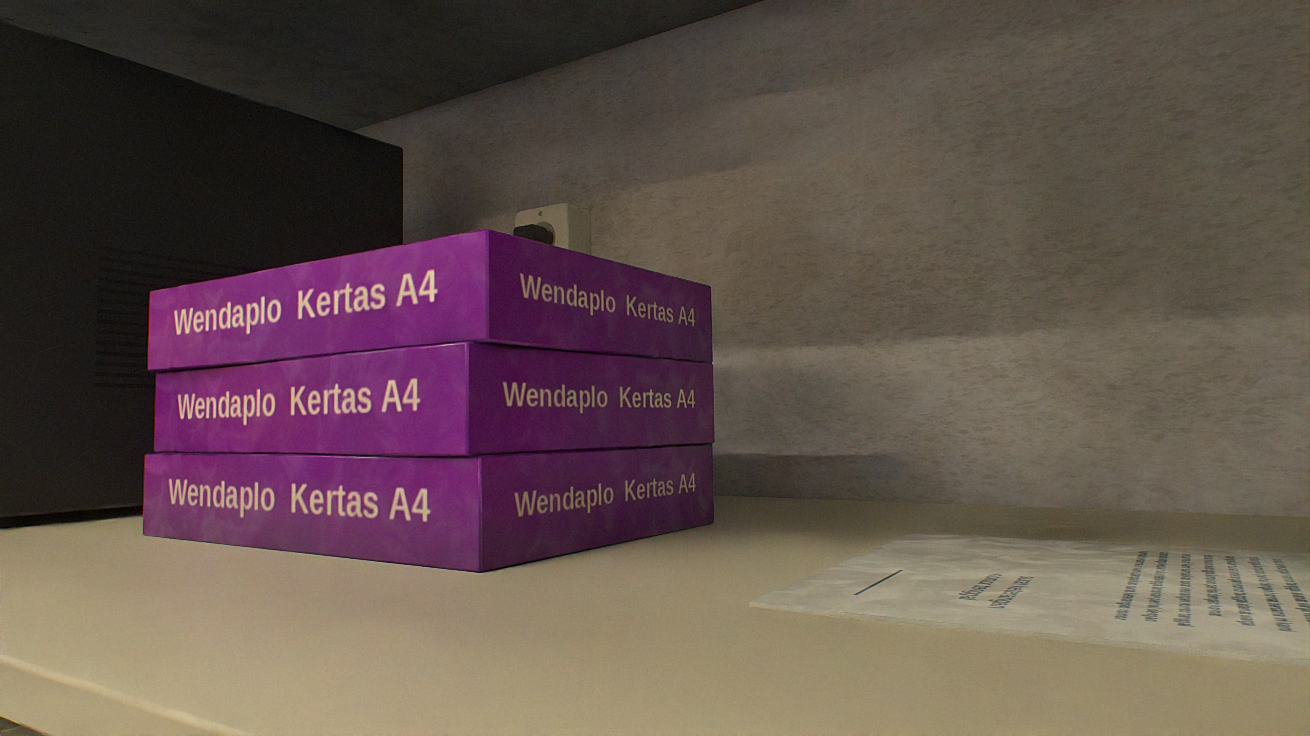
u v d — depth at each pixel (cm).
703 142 84.4
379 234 87.3
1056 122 66.6
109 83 66.7
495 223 99.5
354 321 44.2
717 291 82.6
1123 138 64.0
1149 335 62.4
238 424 49.9
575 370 44.8
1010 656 23.5
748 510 63.9
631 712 19.5
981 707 19.4
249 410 49.2
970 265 69.7
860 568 36.9
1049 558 38.7
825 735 17.9
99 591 35.6
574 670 22.9
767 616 28.9
